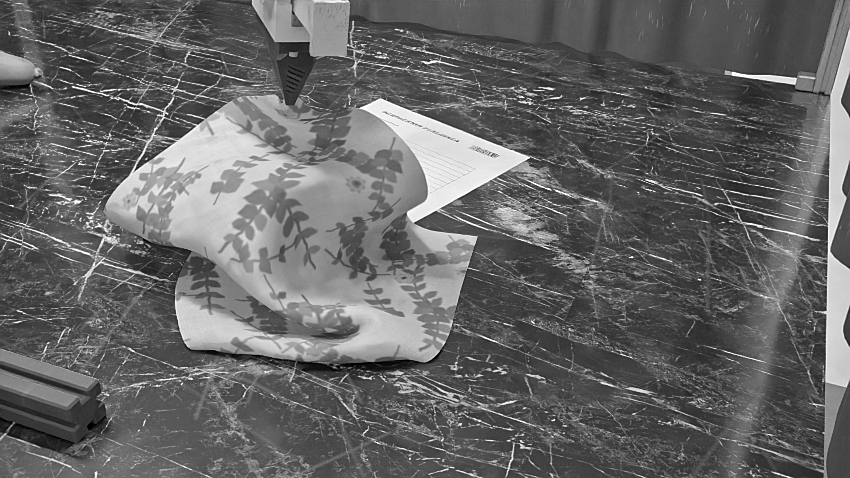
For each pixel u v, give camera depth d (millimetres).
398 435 555
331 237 662
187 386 591
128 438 550
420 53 1128
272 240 620
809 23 1037
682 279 705
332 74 1064
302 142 684
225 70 1071
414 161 667
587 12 1114
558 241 751
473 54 1127
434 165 865
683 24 1088
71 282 691
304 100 997
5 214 777
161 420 564
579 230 766
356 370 607
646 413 575
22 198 802
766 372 610
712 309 671
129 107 975
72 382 548
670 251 740
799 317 664
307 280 652
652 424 566
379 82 1044
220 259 622
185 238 639
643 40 1103
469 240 748
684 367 614
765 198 818
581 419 569
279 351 606
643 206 803
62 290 682
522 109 983
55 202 796
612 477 528
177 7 1274
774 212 797
